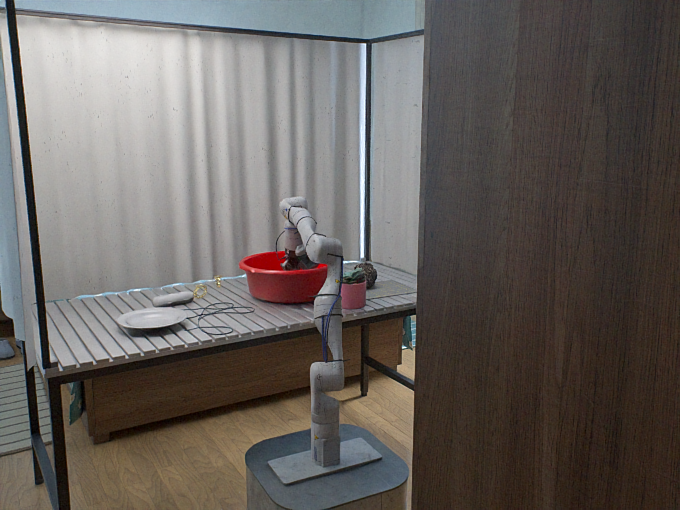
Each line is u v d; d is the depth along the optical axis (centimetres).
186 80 261.8
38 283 176.7
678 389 68.9
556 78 78.3
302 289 242.9
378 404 323.2
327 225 308.0
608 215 74.0
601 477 78.7
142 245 264.4
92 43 241.3
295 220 230.6
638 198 70.5
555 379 83.2
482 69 88.9
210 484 252.6
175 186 267.6
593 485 79.9
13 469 264.6
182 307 240.5
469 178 93.3
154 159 260.0
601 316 76.2
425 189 102.6
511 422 91.0
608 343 75.7
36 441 242.4
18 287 200.0
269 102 282.5
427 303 105.0
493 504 96.2
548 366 84.0
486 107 88.9
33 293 245.2
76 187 247.9
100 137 248.4
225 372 307.2
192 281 276.2
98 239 255.2
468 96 91.8
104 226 255.7
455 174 95.8
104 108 246.8
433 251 102.2
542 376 85.1
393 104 293.4
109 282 260.7
